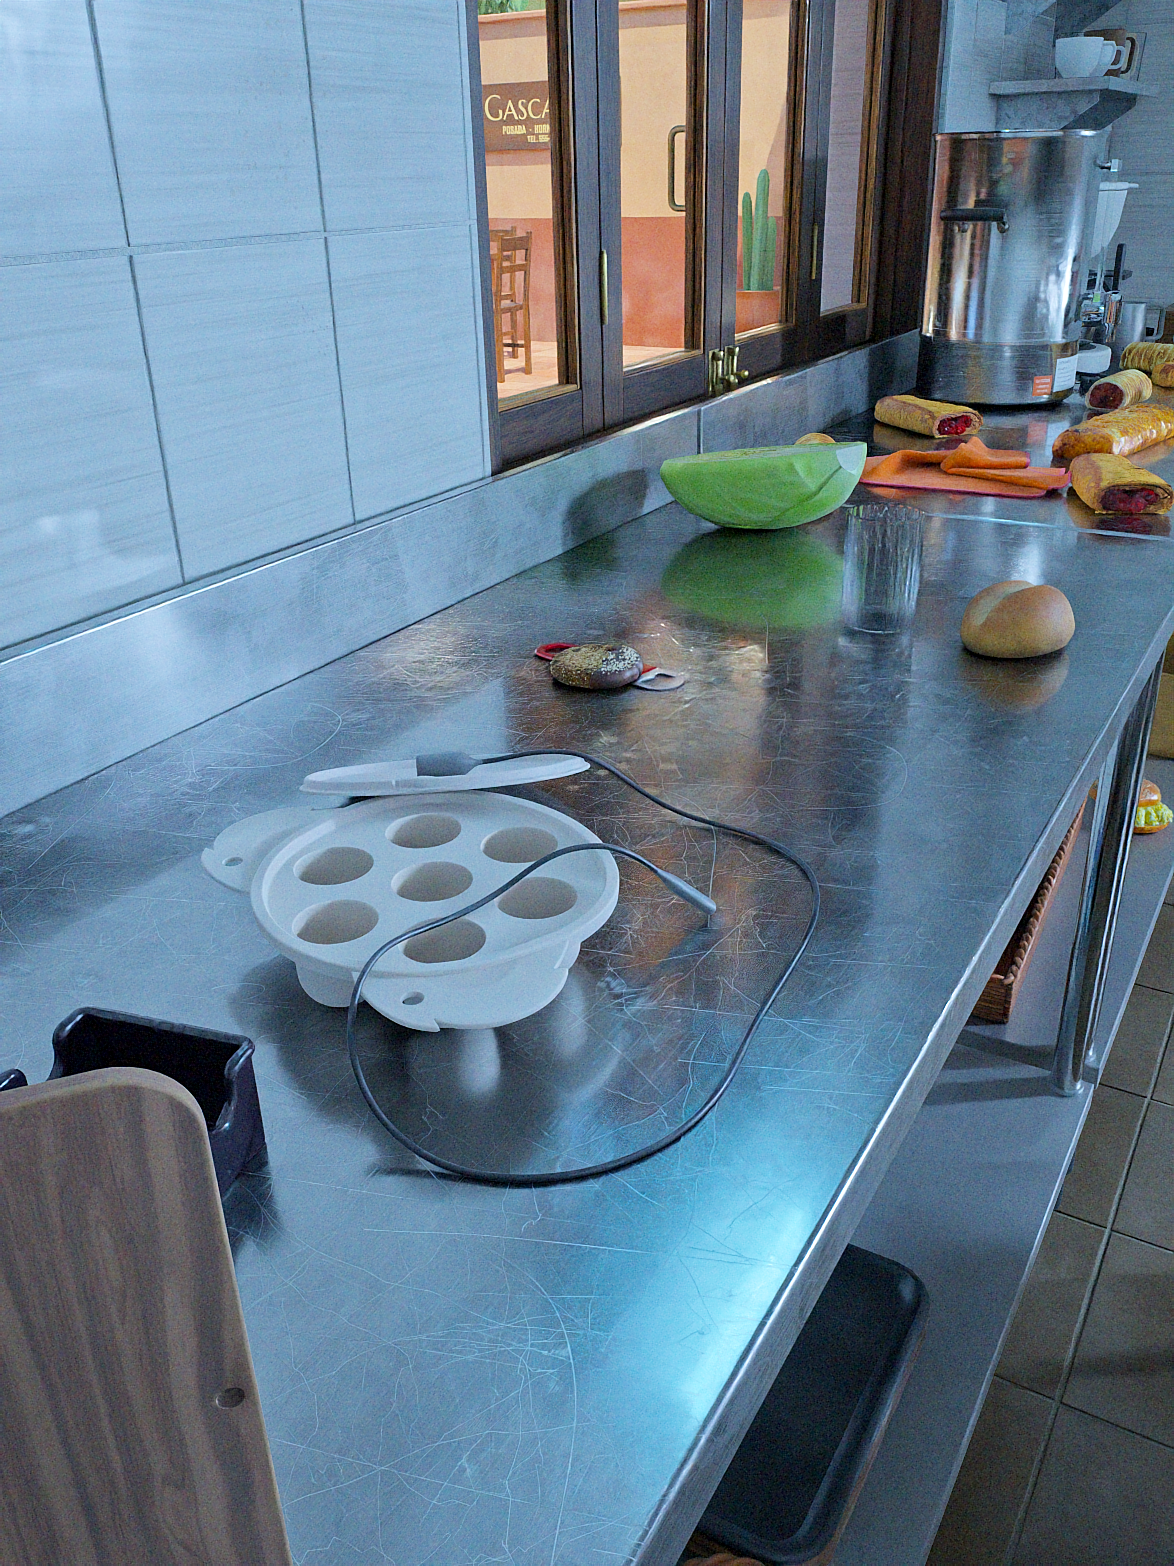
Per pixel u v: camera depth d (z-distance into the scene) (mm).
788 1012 622
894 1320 1274
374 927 617
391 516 1118
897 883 730
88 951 686
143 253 885
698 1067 586
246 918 713
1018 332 2013
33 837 806
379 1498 399
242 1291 475
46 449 848
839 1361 1232
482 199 1208
